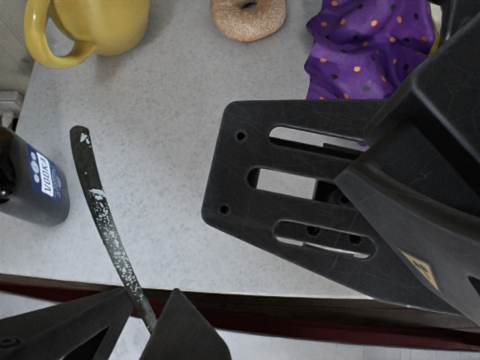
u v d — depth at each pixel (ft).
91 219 1.155
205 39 1.350
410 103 0.192
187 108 1.266
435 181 0.199
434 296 0.375
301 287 1.087
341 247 0.437
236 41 1.345
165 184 1.187
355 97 1.242
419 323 3.469
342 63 1.168
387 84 1.214
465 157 0.181
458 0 0.327
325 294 1.079
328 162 0.403
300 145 0.457
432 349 1.292
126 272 0.427
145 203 1.169
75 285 3.626
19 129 1.255
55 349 0.300
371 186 0.194
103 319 0.385
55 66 1.022
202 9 1.394
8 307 1.352
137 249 1.126
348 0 1.304
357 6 1.232
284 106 0.416
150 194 1.177
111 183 1.190
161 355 0.254
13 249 1.128
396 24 1.251
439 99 0.179
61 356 0.308
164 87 1.292
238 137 0.432
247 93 1.279
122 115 1.262
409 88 0.185
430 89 0.180
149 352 0.259
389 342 2.978
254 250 1.121
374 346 1.300
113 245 0.434
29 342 0.267
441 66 0.181
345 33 1.264
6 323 0.295
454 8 0.329
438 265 0.188
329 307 3.539
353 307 3.535
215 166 0.412
